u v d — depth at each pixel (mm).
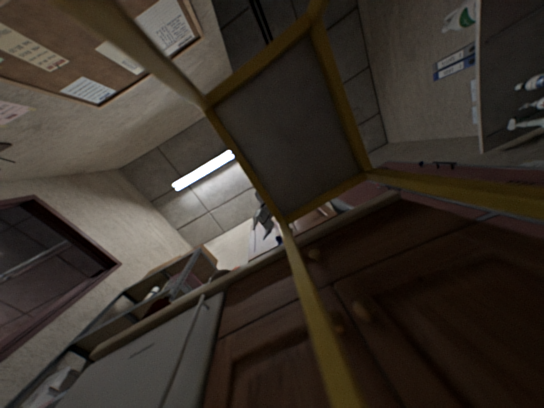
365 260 410
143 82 1182
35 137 1190
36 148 1293
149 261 2178
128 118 1468
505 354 227
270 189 536
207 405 336
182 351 402
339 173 534
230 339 421
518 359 222
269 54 400
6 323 3250
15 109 953
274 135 482
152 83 1233
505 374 217
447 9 1485
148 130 1850
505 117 1306
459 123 1746
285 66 431
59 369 1271
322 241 544
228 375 357
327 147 504
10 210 2609
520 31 1147
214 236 2988
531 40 1168
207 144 2467
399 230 437
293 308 400
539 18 1136
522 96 1269
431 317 278
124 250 1981
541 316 240
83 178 2016
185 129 2389
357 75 2326
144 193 2647
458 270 319
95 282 1619
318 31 394
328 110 471
